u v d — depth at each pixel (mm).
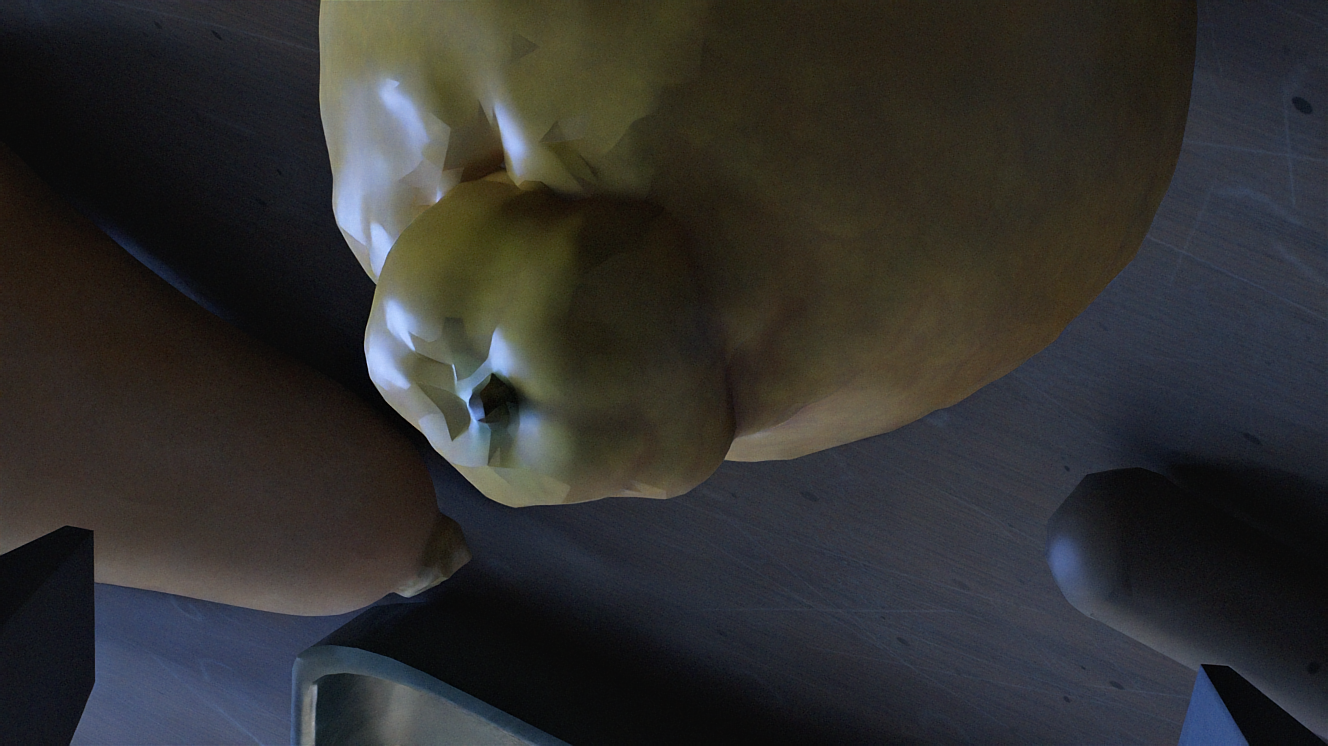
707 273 172
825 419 190
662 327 169
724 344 174
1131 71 184
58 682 130
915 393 189
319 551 337
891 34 171
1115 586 274
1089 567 274
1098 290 198
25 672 125
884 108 172
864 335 179
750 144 171
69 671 132
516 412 174
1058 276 188
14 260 315
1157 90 188
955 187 176
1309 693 274
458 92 178
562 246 169
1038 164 179
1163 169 196
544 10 174
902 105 172
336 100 192
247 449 331
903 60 172
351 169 191
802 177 171
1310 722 277
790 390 180
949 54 173
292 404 336
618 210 172
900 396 189
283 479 333
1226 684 130
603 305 169
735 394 178
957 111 173
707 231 172
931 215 175
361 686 408
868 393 186
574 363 169
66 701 132
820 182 172
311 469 335
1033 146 178
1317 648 272
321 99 197
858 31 171
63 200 333
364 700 413
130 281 329
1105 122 183
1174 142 196
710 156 172
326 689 397
